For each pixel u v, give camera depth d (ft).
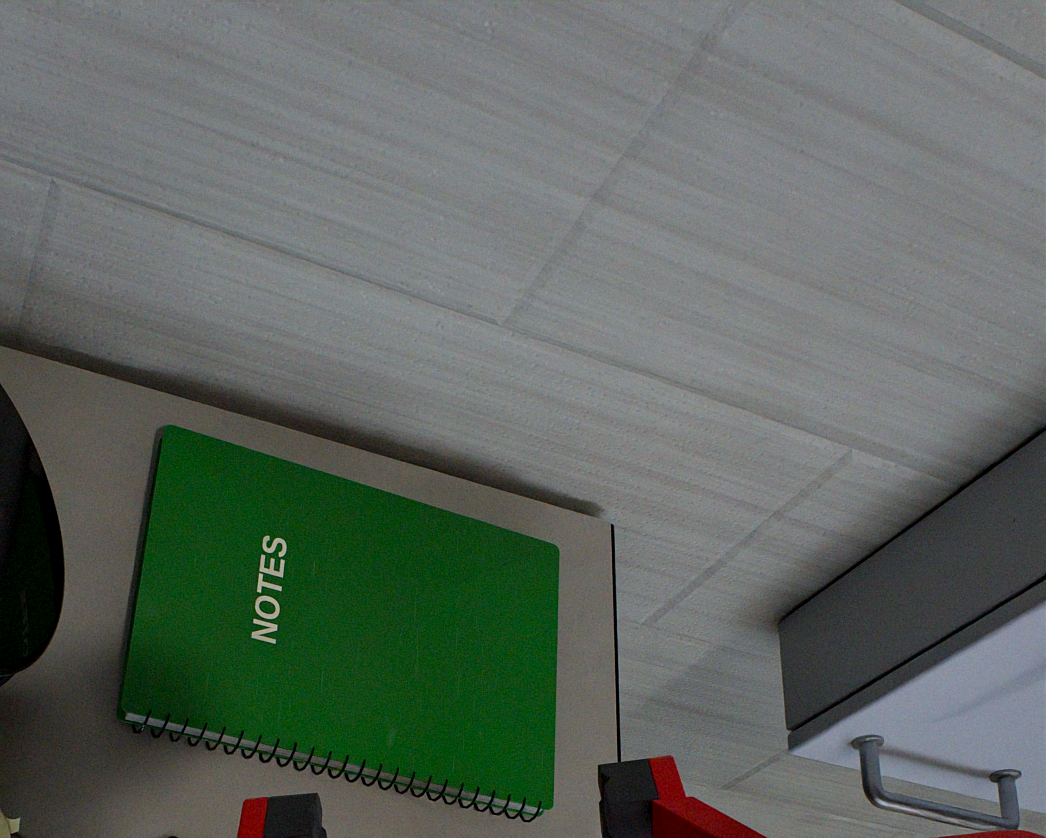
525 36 1.553
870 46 1.551
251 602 2.010
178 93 1.638
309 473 2.127
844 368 2.068
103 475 2.020
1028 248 1.829
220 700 1.938
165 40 1.570
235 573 2.014
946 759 2.675
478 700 2.122
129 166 1.744
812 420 2.187
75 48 1.583
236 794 1.945
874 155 1.694
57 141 1.710
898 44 1.547
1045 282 1.886
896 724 2.532
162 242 1.867
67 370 2.052
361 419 2.219
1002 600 2.206
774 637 2.853
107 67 1.606
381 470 2.236
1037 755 2.645
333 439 2.270
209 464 2.056
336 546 2.104
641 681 3.063
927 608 2.364
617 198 1.773
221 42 1.571
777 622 2.794
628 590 2.696
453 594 2.168
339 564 2.096
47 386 2.029
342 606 2.074
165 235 1.855
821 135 1.669
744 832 0.762
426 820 2.061
